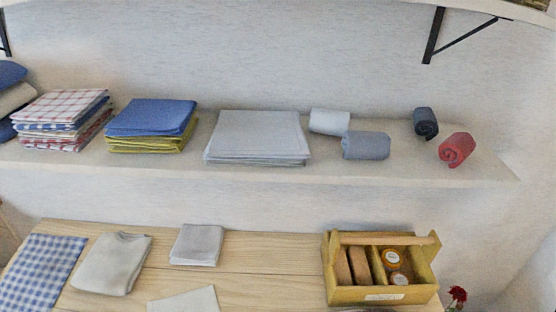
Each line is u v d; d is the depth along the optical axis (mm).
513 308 1155
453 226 968
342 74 663
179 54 642
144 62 652
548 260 997
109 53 639
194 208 928
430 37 601
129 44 627
